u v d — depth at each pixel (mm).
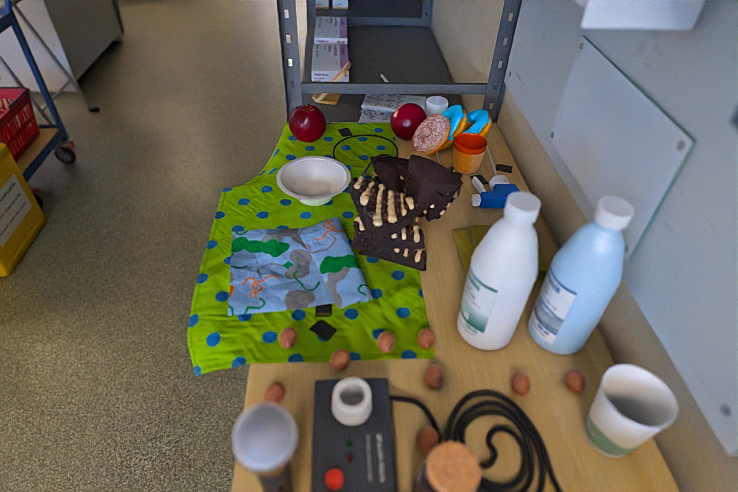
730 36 444
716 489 493
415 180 791
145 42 3774
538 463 540
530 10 901
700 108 482
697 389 491
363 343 654
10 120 2132
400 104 1409
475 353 649
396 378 617
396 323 680
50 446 1437
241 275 734
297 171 882
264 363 627
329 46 1627
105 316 1798
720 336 460
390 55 1714
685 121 503
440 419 578
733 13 441
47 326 1756
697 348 490
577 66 718
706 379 479
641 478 534
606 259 541
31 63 2190
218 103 3065
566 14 760
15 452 1421
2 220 1890
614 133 624
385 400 561
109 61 3489
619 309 661
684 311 508
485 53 1243
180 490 1357
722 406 456
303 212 856
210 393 1580
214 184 2427
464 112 980
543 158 899
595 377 627
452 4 1589
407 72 1611
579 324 602
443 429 569
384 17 1952
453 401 596
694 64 489
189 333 670
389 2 2100
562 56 776
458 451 425
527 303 717
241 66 3495
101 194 2339
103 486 1359
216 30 4013
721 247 458
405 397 584
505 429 565
